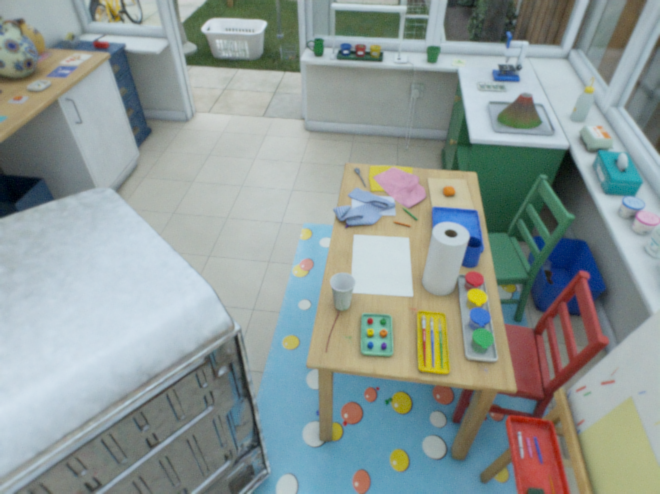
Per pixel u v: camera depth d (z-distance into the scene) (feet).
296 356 6.586
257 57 14.707
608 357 3.632
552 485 3.853
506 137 7.174
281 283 7.632
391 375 4.309
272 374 6.371
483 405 4.630
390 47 9.994
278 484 5.324
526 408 6.030
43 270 3.410
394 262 5.394
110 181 9.055
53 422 2.708
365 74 10.326
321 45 9.599
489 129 7.360
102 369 2.873
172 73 10.925
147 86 11.243
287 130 11.424
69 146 8.040
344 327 4.701
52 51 8.597
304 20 9.724
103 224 3.800
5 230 3.740
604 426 3.506
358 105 10.847
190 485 4.135
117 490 3.402
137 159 10.397
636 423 3.209
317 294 7.453
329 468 5.456
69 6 10.143
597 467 3.488
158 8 10.088
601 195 6.177
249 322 7.034
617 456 3.316
